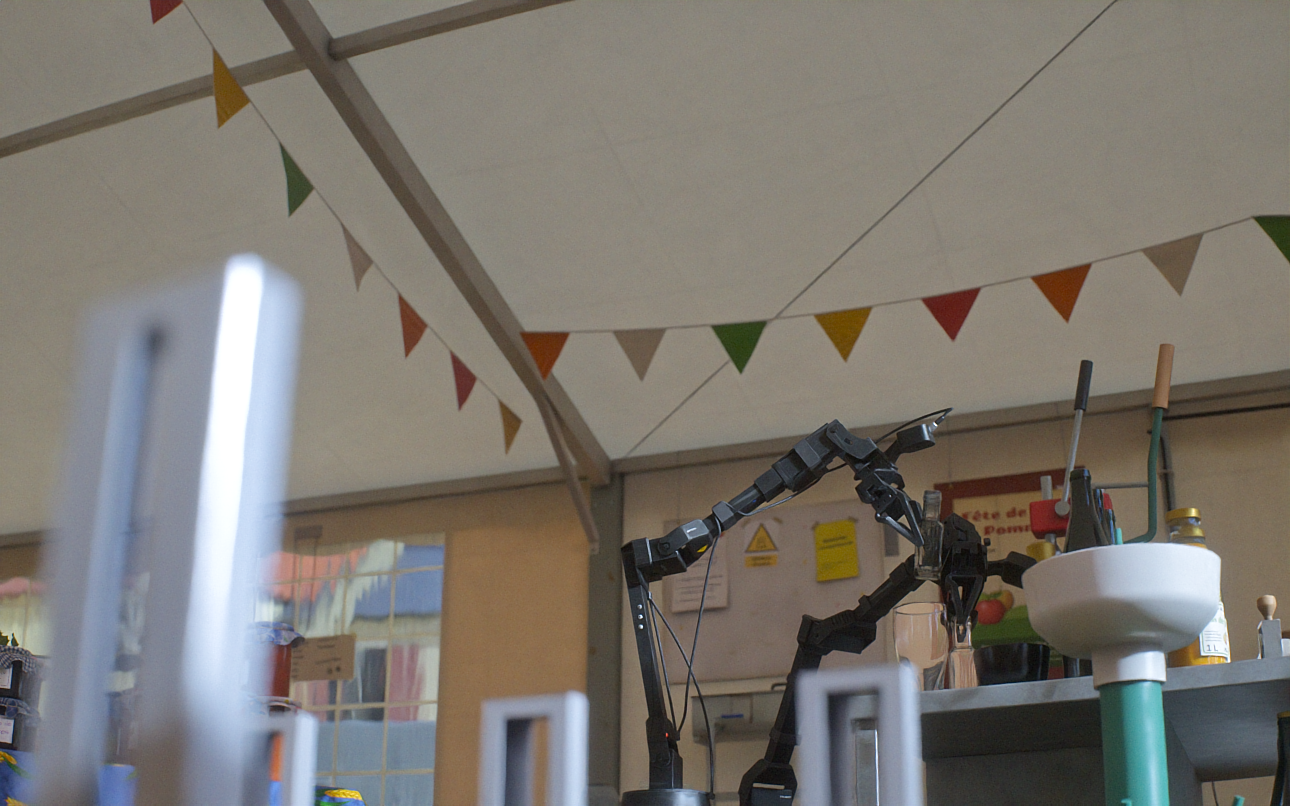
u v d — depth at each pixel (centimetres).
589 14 411.0
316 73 422.1
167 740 30.8
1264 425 487.5
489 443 574.6
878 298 483.6
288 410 571.0
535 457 578.7
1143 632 158.6
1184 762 232.1
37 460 623.1
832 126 429.6
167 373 34.3
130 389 34.9
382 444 582.9
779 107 426.9
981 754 234.6
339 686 587.8
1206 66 393.2
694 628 538.9
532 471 581.5
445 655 574.6
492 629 572.0
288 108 451.3
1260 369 488.1
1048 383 508.1
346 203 480.7
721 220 465.7
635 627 221.5
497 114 443.8
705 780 520.6
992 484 515.3
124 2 423.5
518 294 506.6
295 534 619.1
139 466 36.1
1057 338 487.8
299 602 608.2
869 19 399.3
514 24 416.8
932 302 448.8
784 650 523.5
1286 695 192.0
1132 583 156.7
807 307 491.7
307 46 414.5
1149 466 264.9
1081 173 429.7
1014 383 510.2
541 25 416.0
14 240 511.2
